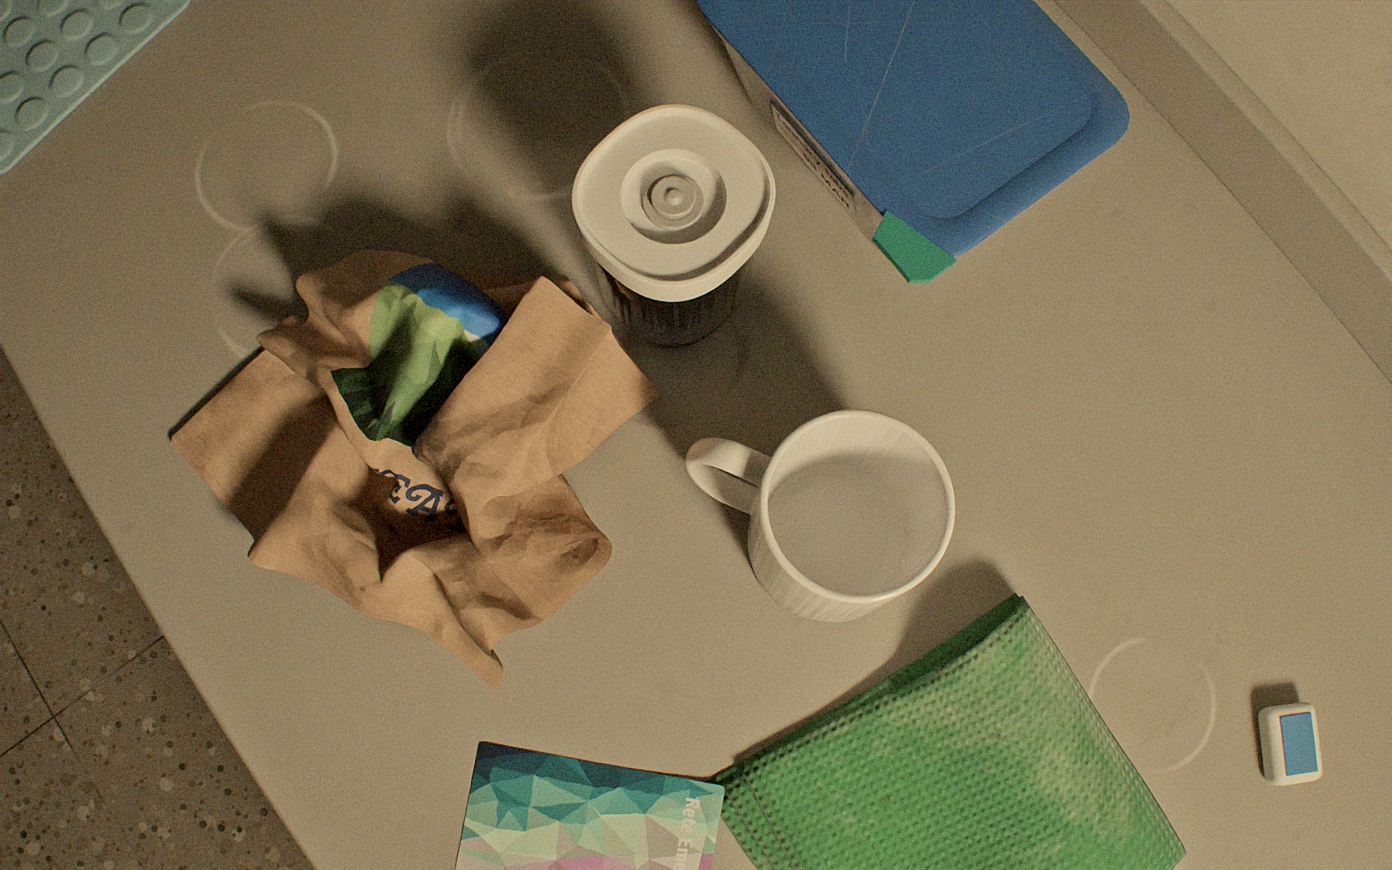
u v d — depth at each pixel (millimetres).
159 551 581
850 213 612
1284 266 629
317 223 627
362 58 653
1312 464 600
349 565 535
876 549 577
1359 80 537
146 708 1428
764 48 550
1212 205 638
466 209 630
